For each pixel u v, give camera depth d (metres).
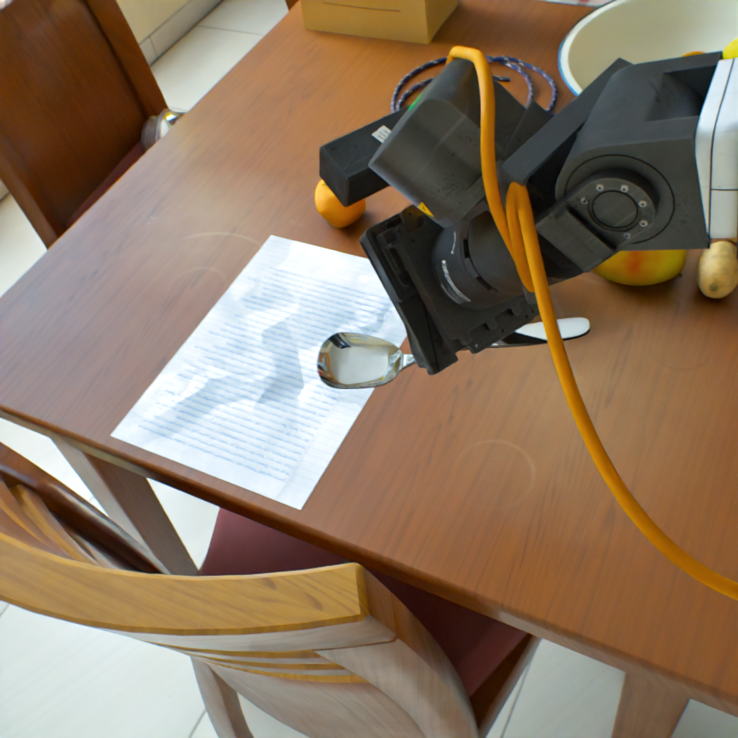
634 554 0.643
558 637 0.620
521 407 0.746
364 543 0.680
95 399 0.820
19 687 1.441
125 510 1.083
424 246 0.516
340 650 0.470
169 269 0.930
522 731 1.288
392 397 0.773
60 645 1.481
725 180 0.342
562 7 1.181
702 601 0.613
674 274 0.797
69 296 0.923
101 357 0.856
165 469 0.754
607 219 0.374
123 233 0.982
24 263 2.186
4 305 0.928
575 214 0.377
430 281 0.516
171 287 0.910
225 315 0.871
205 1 2.921
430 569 0.658
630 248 0.388
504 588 0.640
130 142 1.619
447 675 0.638
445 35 1.174
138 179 1.048
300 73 1.160
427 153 0.408
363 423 0.758
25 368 0.860
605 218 0.374
